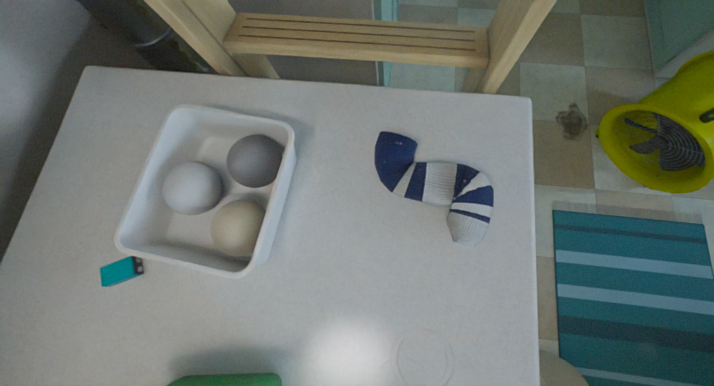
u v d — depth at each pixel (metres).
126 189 0.484
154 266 0.451
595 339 1.266
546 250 1.372
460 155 0.479
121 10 0.564
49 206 0.481
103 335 0.428
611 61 1.612
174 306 0.435
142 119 0.516
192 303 0.435
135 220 0.407
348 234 0.453
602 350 1.255
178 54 0.693
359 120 0.501
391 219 0.456
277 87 0.523
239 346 0.418
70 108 0.527
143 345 0.423
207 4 0.464
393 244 0.446
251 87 0.525
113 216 0.473
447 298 0.424
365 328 0.418
